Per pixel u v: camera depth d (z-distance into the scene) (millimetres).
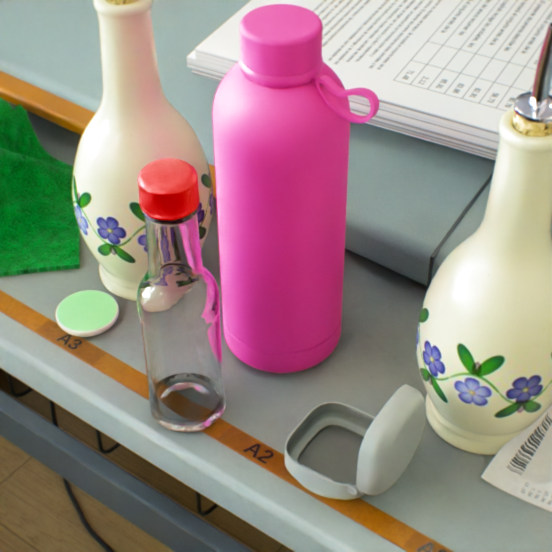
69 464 1437
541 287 557
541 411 603
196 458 629
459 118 703
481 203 714
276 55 543
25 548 1594
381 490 584
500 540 585
